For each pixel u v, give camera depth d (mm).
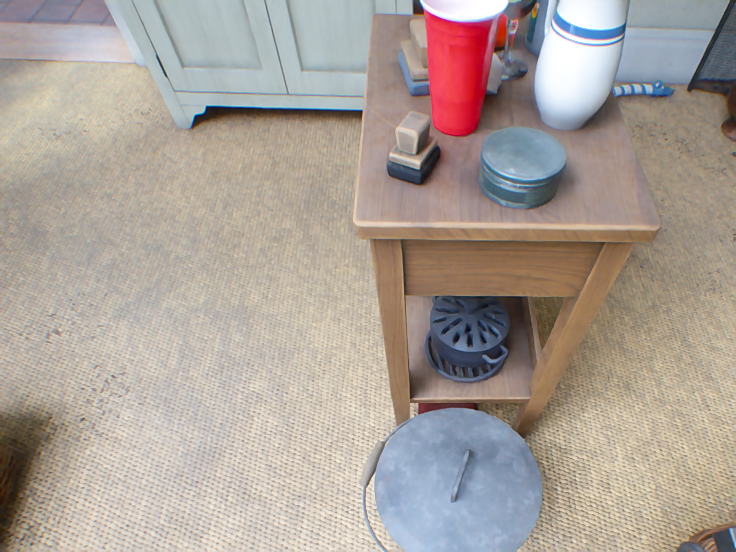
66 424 1005
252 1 1222
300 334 1146
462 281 561
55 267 1217
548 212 467
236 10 1242
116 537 896
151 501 933
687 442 1047
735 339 1196
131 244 1267
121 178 1395
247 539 905
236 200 1370
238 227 1316
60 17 1839
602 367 1136
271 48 1322
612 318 1212
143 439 996
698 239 1372
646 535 941
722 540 311
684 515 965
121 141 1480
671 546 933
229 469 972
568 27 449
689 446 1042
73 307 1157
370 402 1062
